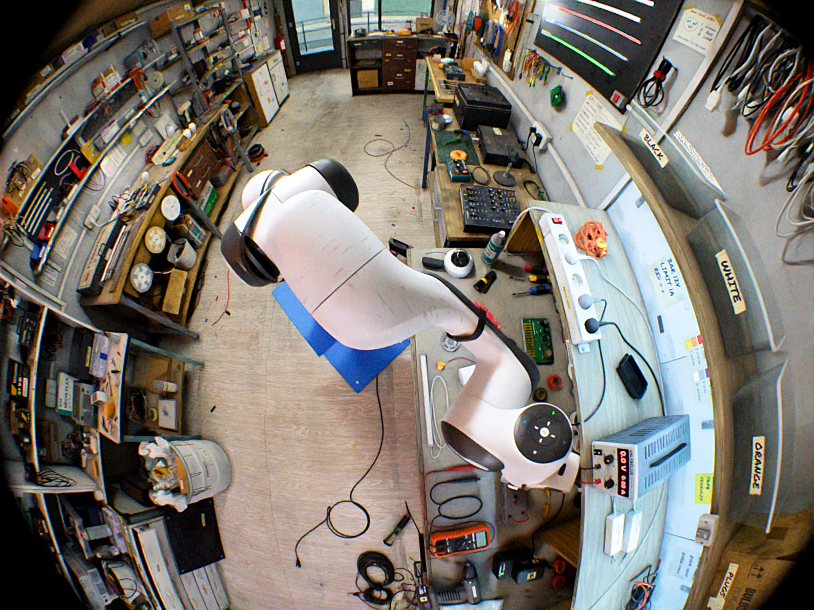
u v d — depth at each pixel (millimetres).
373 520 1192
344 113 2723
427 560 560
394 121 2663
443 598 458
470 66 1757
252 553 938
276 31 2410
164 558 414
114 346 693
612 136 426
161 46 646
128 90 587
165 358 1216
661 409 509
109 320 927
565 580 496
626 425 493
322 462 1315
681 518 301
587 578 313
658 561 286
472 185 1095
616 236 739
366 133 2527
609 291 645
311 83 3228
